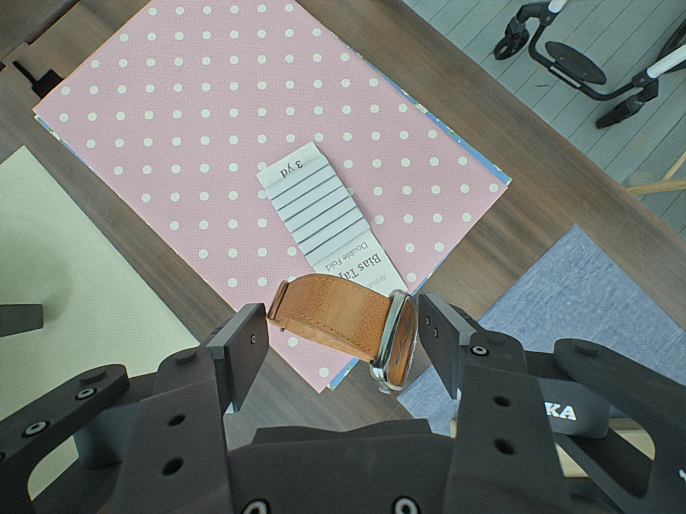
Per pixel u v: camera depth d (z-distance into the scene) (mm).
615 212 201
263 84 208
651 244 199
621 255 198
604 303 194
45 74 210
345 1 215
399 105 207
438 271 197
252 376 95
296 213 192
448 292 195
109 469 62
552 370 66
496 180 202
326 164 195
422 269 196
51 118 206
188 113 206
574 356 63
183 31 212
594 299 195
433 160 203
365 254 194
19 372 190
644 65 1004
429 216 199
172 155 203
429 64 211
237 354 84
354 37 213
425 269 196
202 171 202
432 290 196
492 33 1015
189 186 201
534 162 204
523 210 201
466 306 195
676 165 824
